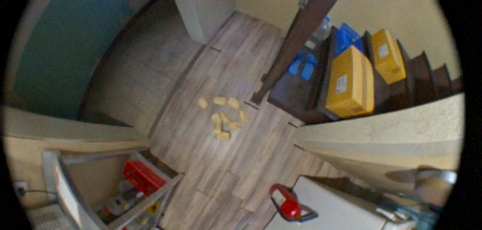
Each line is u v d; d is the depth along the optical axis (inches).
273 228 27.28
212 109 39.06
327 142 21.55
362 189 33.15
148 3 45.68
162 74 41.02
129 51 43.28
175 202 33.81
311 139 27.10
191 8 26.78
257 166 36.29
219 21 41.25
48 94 14.75
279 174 35.80
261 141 37.54
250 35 43.80
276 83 32.68
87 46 28.18
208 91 39.98
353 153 17.34
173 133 37.75
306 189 27.24
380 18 13.78
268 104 39.40
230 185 35.27
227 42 43.12
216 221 32.87
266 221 32.83
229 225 32.61
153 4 48.93
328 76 25.35
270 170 36.06
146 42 43.78
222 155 36.82
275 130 38.09
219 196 34.60
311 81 32.97
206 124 38.30
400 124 6.42
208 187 35.07
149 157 36.25
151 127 37.85
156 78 40.79
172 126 38.10
